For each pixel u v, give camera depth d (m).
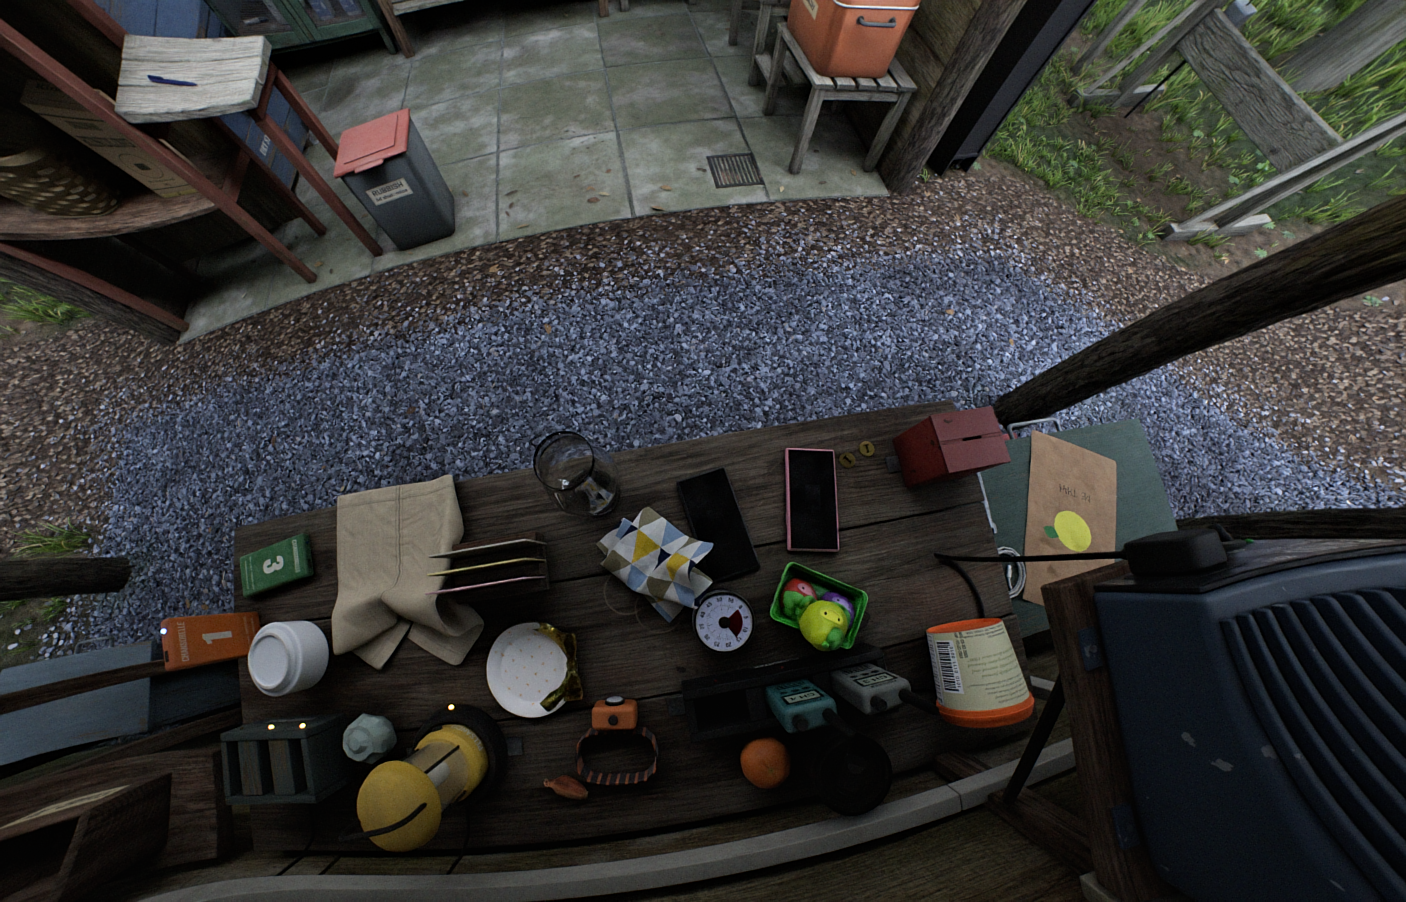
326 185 1.212
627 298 1.545
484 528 0.535
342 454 1.416
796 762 0.477
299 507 1.366
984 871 0.301
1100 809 0.219
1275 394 1.499
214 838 0.434
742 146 1.719
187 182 0.992
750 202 1.642
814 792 0.469
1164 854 0.196
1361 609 0.165
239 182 1.138
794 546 0.522
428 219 1.485
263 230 1.257
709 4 2.040
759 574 0.525
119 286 1.326
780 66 1.525
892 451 0.560
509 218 1.624
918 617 0.513
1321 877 0.150
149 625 1.270
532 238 1.602
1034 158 1.777
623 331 1.510
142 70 0.884
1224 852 0.172
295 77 1.950
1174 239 1.679
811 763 0.400
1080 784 0.235
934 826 0.389
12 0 0.890
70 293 1.202
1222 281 0.700
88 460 1.408
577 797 0.451
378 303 1.541
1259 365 1.532
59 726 0.852
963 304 1.559
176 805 0.442
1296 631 0.163
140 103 0.858
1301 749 0.155
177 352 1.521
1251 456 1.439
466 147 1.733
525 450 1.415
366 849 0.445
